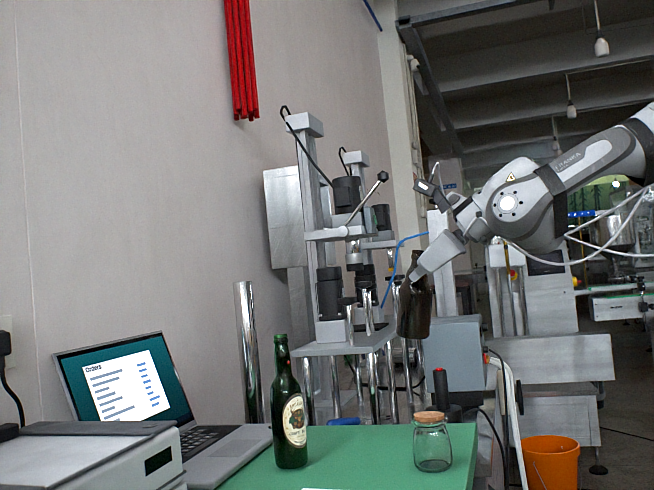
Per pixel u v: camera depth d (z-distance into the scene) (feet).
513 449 10.550
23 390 3.127
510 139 34.829
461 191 35.160
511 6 14.403
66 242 3.575
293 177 6.230
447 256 3.378
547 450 8.373
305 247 6.173
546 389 9.235
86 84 3.913
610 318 12.042
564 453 7.599
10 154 3.220
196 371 4.875
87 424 2.656
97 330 3.758
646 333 18.138
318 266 5.726
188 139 5.176
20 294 3.184
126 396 3.540
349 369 7.518
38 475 2.002
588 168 2.894
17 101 3.308
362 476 2.864
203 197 5.327
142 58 4.602
